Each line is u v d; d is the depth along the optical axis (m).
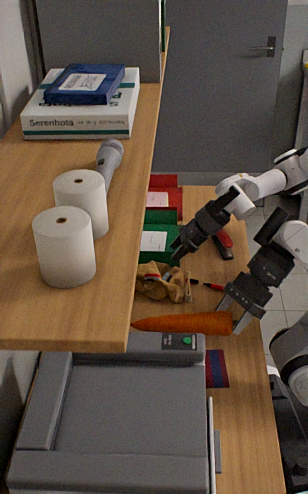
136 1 1.197
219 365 1.359
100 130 1.024
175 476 0.863
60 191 0.704
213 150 3.227
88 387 1.064
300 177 1.629
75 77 1.117
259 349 1.403
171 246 1.666
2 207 0.831
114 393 1.050
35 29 1.291
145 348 1.098
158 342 1.111
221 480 1.104
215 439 1.100
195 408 1.015
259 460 1.139
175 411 1.010
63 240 0.619
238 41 2.840
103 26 1.234
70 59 1.284
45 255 0.638
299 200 3.510
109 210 0.814
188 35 2.843
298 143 3.293
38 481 0.865
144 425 0.987
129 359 1.134
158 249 1.782
